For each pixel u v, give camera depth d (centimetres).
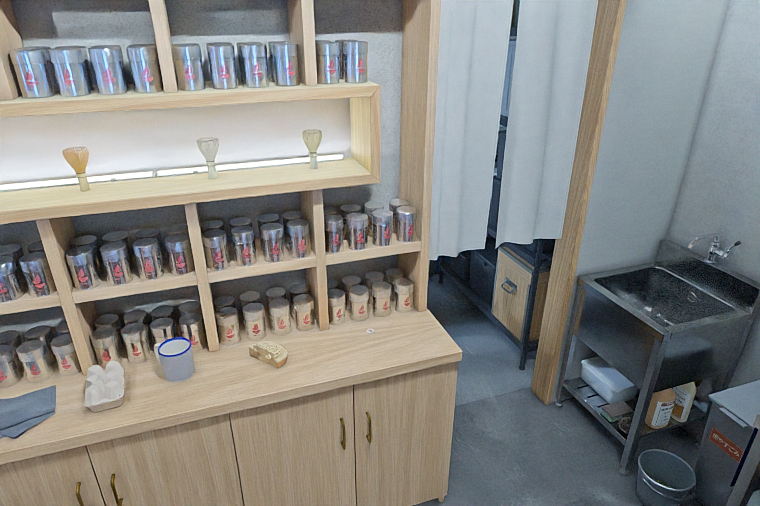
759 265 184.9
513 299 263.0
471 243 191.7
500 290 274.0
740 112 183.6
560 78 176.2
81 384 146.4
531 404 241.1
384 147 173.2
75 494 137.5
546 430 226.4
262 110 149.8
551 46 166.5
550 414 235.2
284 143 155.9
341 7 150.7
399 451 171.8
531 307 247.9
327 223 156.5
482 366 266.7
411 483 180.6
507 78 244.5
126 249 141.9
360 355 158.2
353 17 152.9
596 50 179.1
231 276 151.9
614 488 199.1
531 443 219.7
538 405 240.5
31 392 143.1
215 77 129.9
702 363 190.2
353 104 154.2
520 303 257.3
